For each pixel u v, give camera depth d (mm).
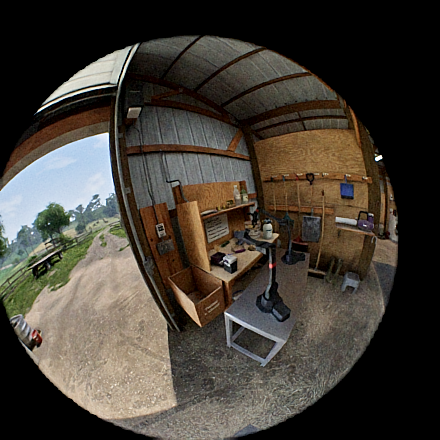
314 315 854
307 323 822
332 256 1194
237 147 1789
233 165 1772
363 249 634
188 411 292
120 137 702
